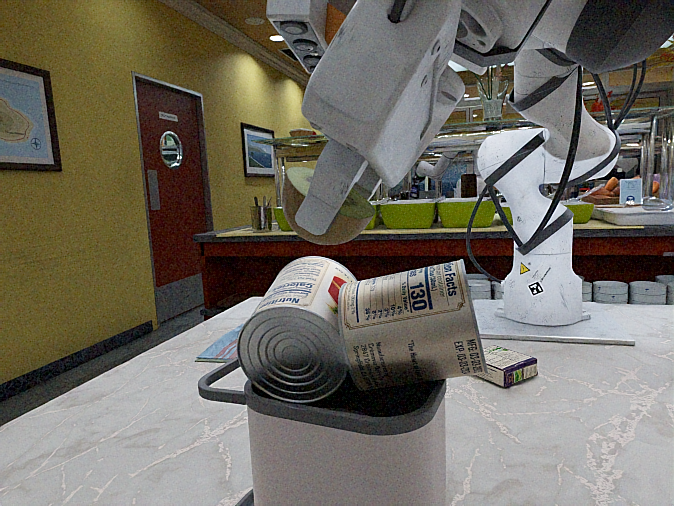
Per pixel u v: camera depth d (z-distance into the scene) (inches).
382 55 6.85
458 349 11.42
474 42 10.40
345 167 8.90
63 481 19.32
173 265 165.03
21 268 106.97
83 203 124.13
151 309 150.31
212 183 185.98
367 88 6.87
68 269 119.44
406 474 11.09
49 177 114.16
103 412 25.43
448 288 11.68
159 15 154.71
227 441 21.86
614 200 151.93
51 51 114.83
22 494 18.58
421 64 6.97
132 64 142.29
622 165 219.86
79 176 122.90
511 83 334.73
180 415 24.67
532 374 27.00
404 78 6.83
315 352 12.62
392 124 7.50
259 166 226.48
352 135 7.12
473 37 10.20
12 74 104.70
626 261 85.22
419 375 12.08
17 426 24.28
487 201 80.09
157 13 153.73
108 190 132.69
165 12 157.76
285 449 12.03
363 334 11.96
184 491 18.30
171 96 164.29
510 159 35.27
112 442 22.24
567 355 30.57
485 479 18.19
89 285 125.97
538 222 35.27
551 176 35.11
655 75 329.99
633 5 11.26
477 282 85.87
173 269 165.02
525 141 35.03
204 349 35.06
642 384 25.83
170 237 163.45
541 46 26.33
